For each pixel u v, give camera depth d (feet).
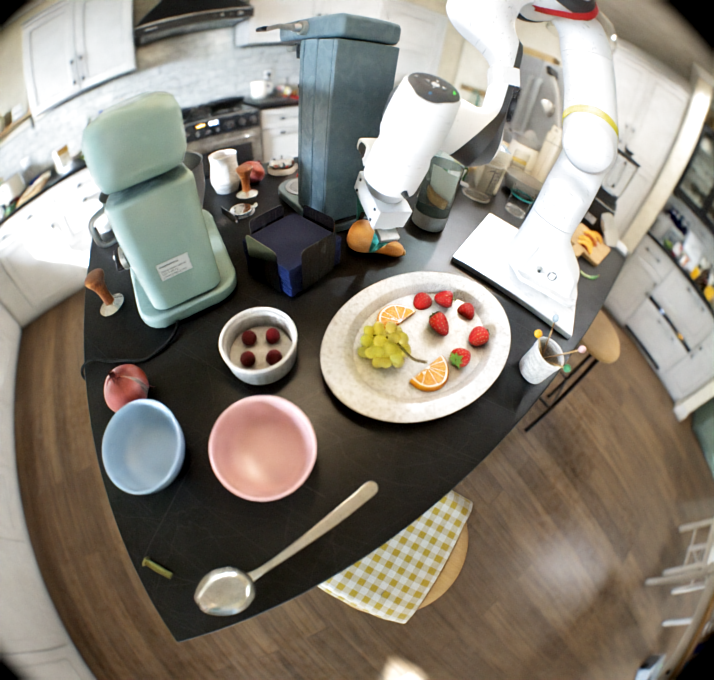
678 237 3.943
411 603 1.361
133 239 0.934
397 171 1.117
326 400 1.266
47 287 4.348
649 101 2.259
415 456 1.153
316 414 1.225
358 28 0.816
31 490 2.583
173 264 1.152
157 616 2.179
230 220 1.989
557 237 1.545
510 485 3.827
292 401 1.248
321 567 0.869
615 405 4.778
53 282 4.417
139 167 0.736
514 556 3.147
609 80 0.625
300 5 3.408
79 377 4.068
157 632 2.004
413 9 4.904
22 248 3.263
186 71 4.193
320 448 1.143
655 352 5.261
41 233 3.487
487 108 0.968
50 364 4.076
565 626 2.197
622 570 2.586
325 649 2.330
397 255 1.819
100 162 0.621
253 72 5.208
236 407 1.033
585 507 3.515
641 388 5.122
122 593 2.223
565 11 0.411
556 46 4.039
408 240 1.998
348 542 0.935
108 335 1.327
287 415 1.108
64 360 4.196
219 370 1.294
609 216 2.529
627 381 5.207
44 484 2.764
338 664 2.186
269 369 1.170
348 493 1.047
